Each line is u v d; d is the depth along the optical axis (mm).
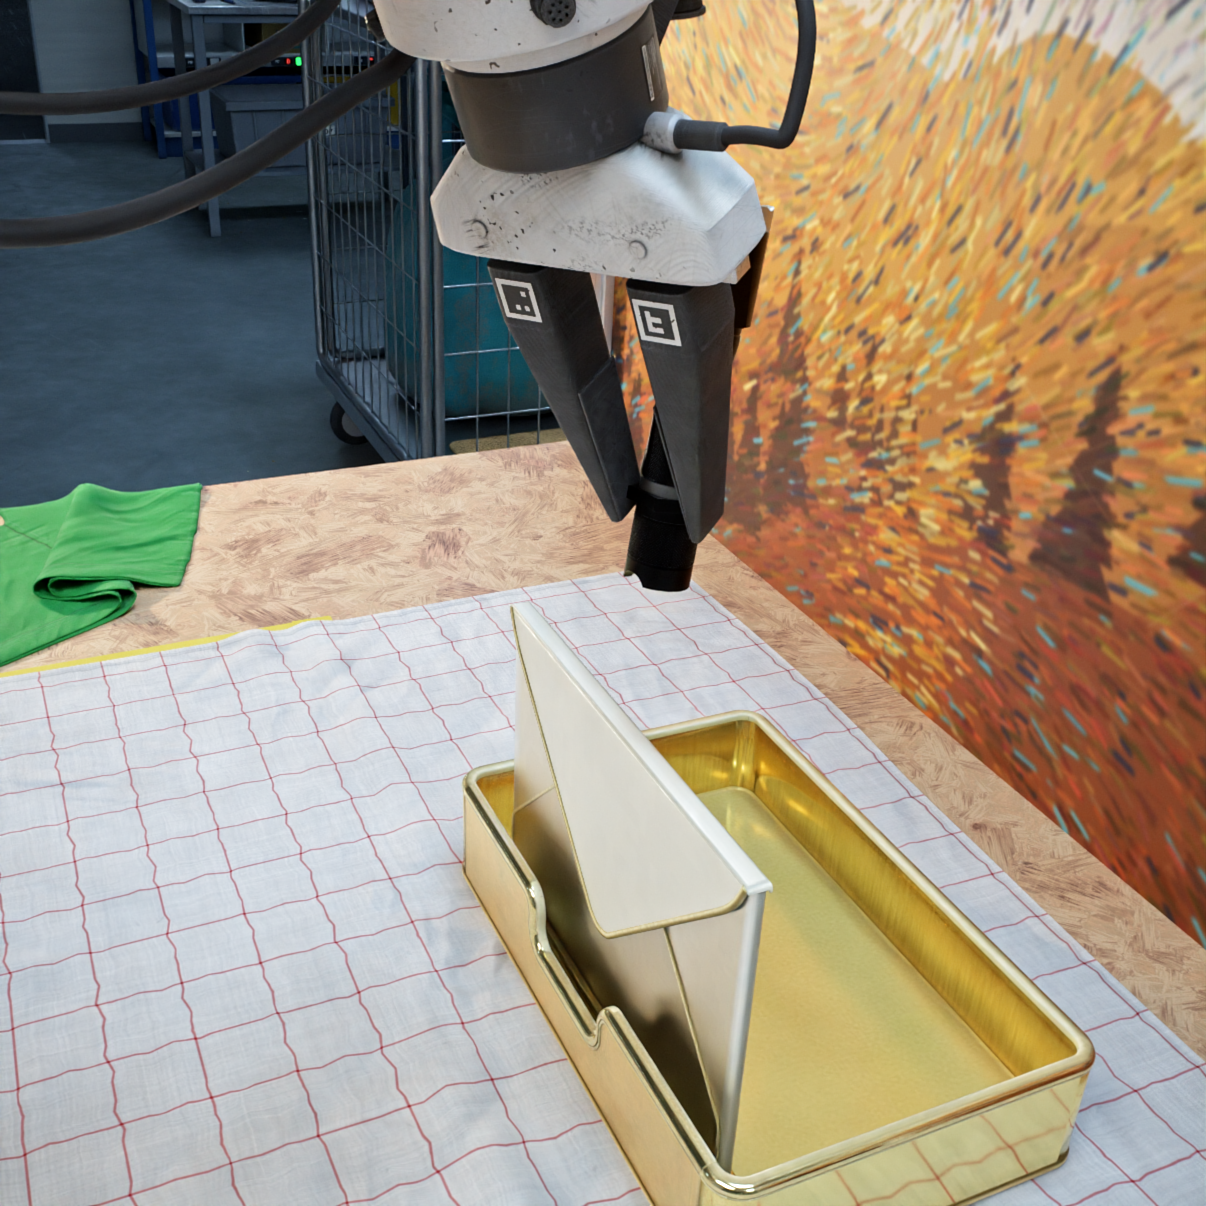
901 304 879
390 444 2685
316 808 806
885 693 950
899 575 928
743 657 983
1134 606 739
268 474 3037
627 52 382
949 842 803
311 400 3460
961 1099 553
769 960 699
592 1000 649
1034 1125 577
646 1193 577
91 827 782
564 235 423
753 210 412
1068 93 723
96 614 995
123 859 759
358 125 4972
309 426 3302
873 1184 544
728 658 981
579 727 610
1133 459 723
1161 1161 607
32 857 757
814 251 958
